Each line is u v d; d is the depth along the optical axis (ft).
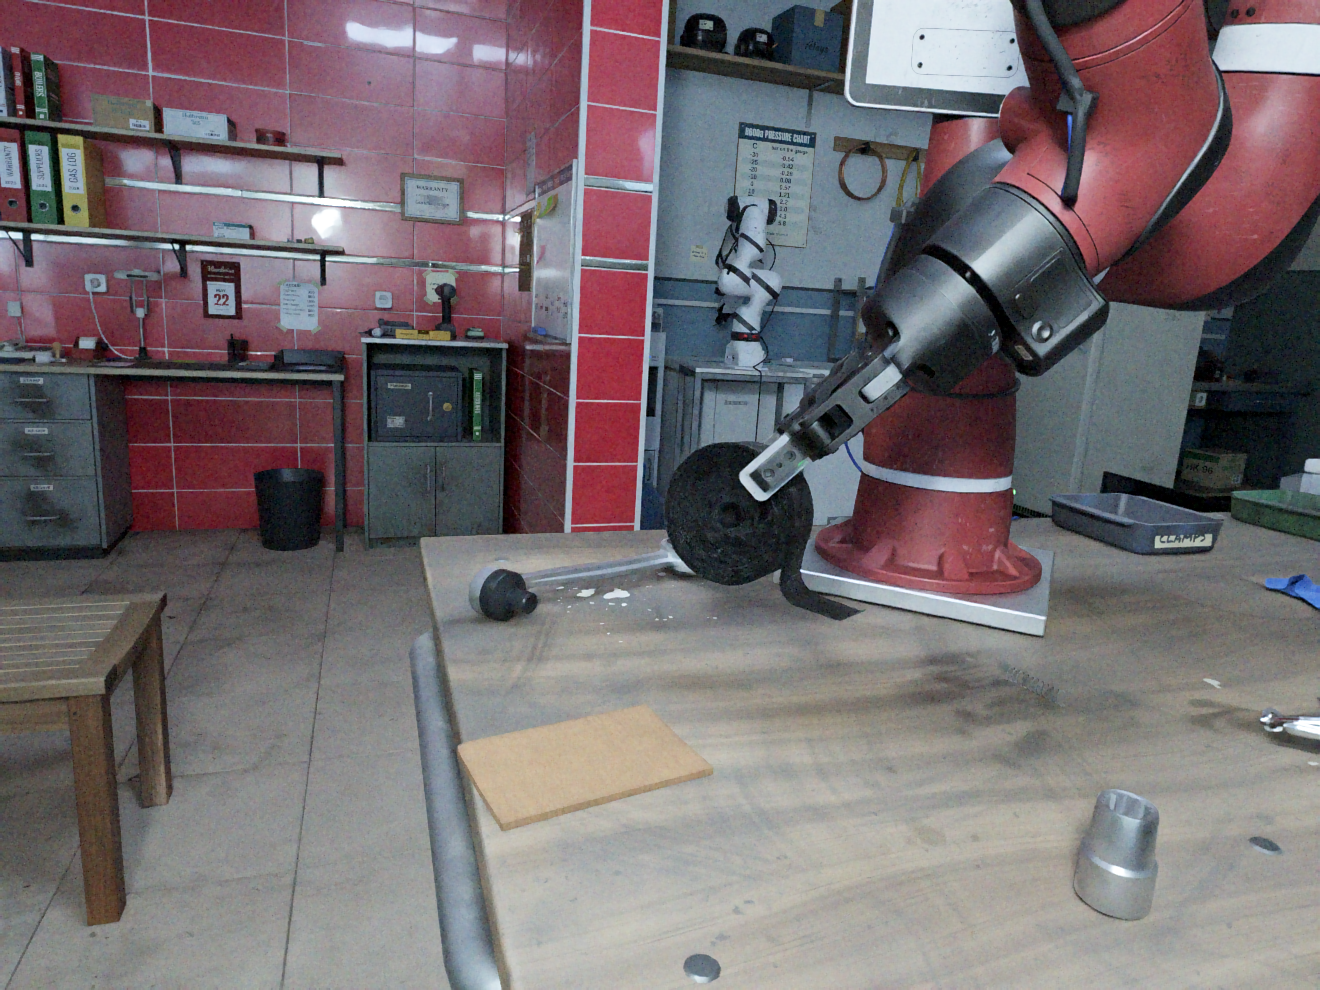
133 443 11.867
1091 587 2.714
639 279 8.718
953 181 2.142
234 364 11.536
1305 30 1.952
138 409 11.799
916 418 2.415
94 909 4.770
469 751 1.477
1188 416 18.301
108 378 10.930
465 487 12.138
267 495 11.428
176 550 11.389
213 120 10.773
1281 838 1.404
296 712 7.305
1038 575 2.497
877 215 14.864
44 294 11.162
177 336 11.763
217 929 4.822
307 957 4.663
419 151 12.263
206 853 5.450
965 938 1.131
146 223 11.364
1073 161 1.454
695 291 14.073
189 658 8.207
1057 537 3.337
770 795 1.437
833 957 1.083
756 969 1.056
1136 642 2.255
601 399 8.857
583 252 8.472
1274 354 17.262
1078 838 1.369
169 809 5.874
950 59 2.307
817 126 14.155
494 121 12.506
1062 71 1.392
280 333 12.177
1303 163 2.037
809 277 14.693
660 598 2.365
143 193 11.281
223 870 5.304
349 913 5.009
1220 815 1.461
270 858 5.441
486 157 12.575
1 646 4.855
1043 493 13.355
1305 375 16.695
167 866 5.309
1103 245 1.566
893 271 2.328
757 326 11.143
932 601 2.338
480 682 1.787
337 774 6.419
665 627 2.155
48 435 10.324
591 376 8.770
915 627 2.264
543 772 1.438
